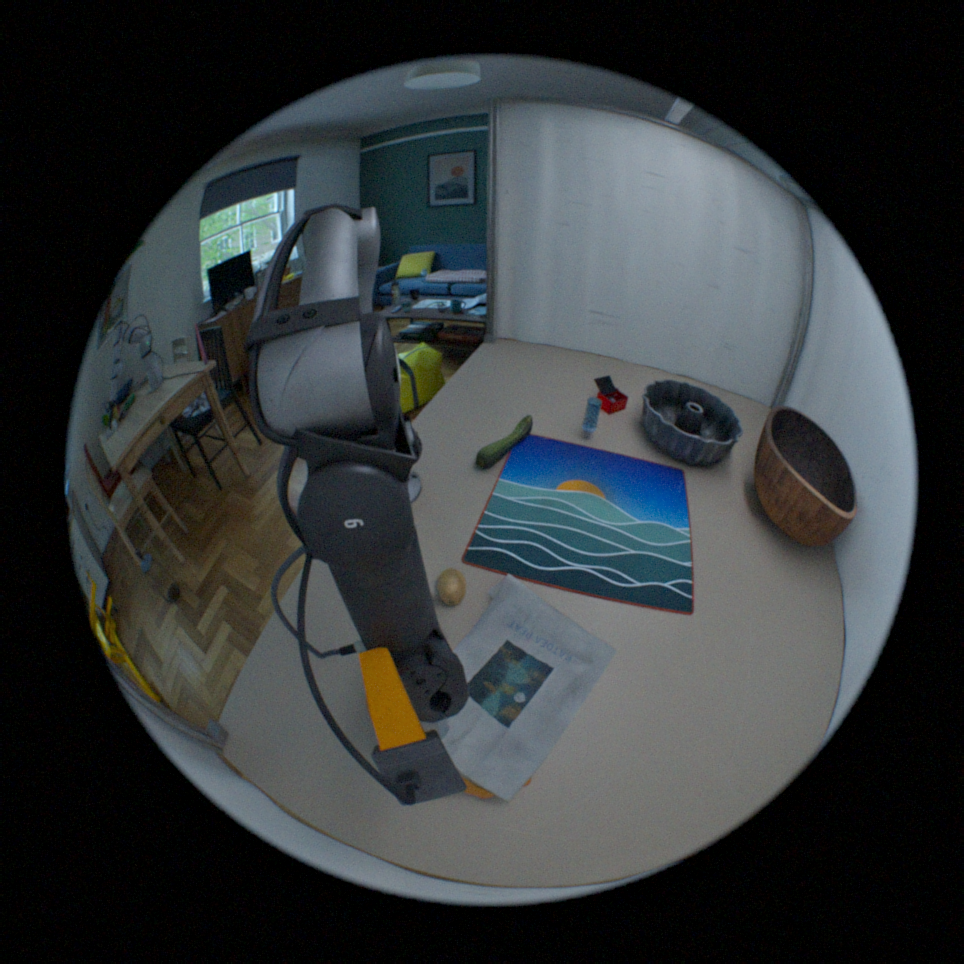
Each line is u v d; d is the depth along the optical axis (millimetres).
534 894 88
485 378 944
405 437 190
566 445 731
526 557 533
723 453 649
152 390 1093
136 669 561
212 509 1509
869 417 361
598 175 669
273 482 1674
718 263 728
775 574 480
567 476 663
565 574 510
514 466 682
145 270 858
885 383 240
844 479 477
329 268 171
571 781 287
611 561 525
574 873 145
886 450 279
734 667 371
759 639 394
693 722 322
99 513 1049
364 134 2310
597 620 455
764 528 561
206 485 1643
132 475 1049
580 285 953
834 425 553
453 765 143
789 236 482
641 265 837
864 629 237
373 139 2415
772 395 925
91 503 914
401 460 174
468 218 3199
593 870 143
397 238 3548
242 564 1286
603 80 594
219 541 1362
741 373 929
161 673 735
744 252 648
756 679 344
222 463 1790
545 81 939
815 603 411
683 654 403
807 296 585
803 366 726
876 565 272
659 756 295
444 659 235
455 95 1436
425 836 219
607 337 1047
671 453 686
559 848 201
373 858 159
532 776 297
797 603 424
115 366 724
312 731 317
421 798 126
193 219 1093
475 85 1150
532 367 1000
